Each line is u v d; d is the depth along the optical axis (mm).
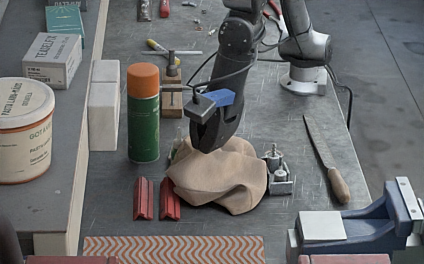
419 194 3514
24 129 1233
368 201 1844
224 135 1810
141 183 1844
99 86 1575
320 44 2173
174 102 2124
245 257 1678
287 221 1779
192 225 1761
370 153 3763
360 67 4440
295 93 2225
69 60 1521
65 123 1428
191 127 1807
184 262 1660
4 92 1286
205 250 1693
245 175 1855
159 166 1936
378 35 4770
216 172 1825
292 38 2178
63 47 1548
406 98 4182
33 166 1276
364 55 4557
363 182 1903
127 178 1893
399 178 1602
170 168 1820
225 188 1798
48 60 1505
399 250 1550
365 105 4113
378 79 4337
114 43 2446
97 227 1746
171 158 1883
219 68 1748
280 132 2069
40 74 1513
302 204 1830
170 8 2658
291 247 1561
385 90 4243
